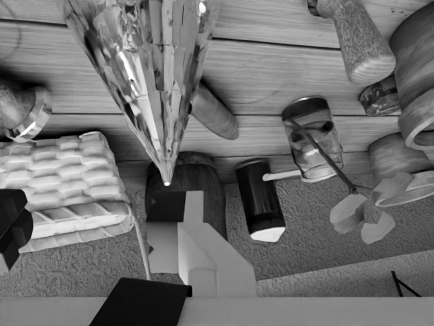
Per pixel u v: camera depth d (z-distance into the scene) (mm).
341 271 759
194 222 89
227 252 78
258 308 56
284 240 746
